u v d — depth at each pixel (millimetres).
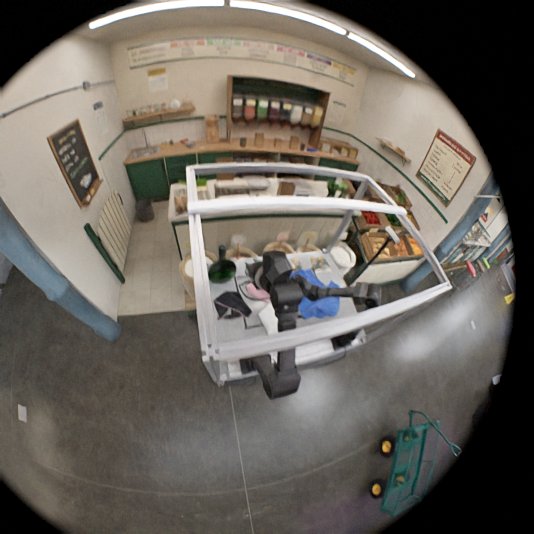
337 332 342
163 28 907
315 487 1054
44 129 694
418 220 1726
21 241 694
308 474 1149
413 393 1405
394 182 1975
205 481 1167
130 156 2368
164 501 1014
